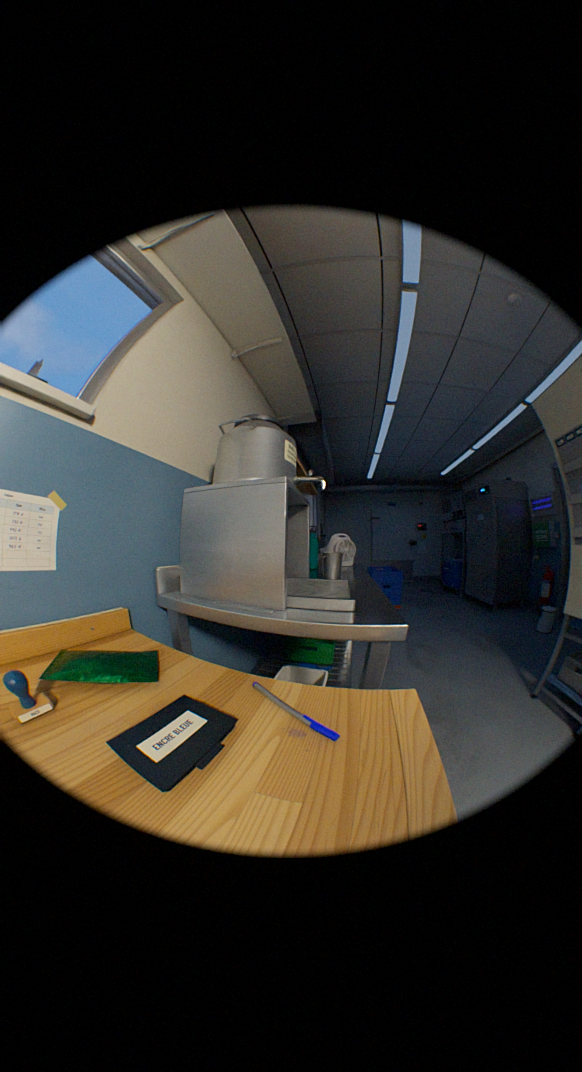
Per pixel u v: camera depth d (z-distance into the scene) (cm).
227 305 40.4
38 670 9.8
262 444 49.8
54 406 16.1
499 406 111.2
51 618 18.2
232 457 49.7
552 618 74.7
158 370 37.0
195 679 22.3
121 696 13.8
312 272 35.3
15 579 13.3
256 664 101.6
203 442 64.1
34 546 17.5
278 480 43.3
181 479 55.8
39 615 16.1
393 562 422.7
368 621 32.9
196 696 18.3
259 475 49.0
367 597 49.9
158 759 6.1
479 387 99.5
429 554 406.7
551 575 107.7
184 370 46.5
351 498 469.6
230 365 71.5
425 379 115.0
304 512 69.9
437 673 88.2
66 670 11.9
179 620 45.0
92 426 25.7
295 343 97.7
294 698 20.0
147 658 22.9
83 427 23.8
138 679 17.1
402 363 98.6
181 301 30.2
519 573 153.8
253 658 98.7
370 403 167.5
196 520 48.7
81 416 22.4
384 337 81.1
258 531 43.6
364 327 75.5
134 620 37.2
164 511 50.0
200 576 47.0
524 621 112.5
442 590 306.4
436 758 6.0
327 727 14.1
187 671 24.0
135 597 38.9
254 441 49.4
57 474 21.1
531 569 149.2
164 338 33.2
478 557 207.3
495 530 171.8
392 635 29.6
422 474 356.8
